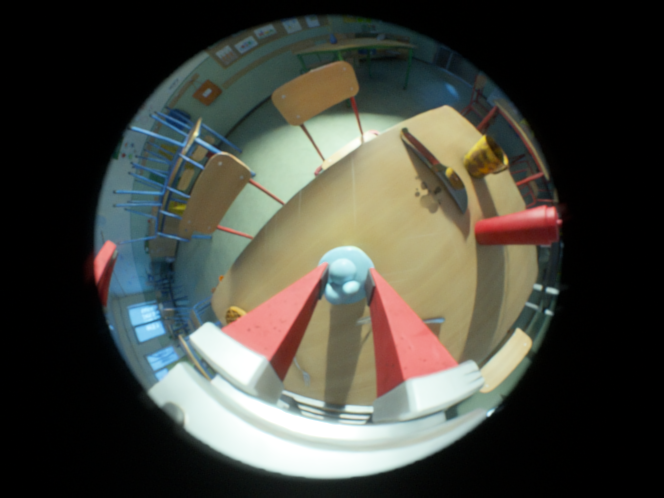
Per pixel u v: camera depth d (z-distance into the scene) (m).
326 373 0.225
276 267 0.246
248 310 0.274
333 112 0.851
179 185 0.815
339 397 0.216
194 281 1.490
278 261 0.245
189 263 1.539
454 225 0.163
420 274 0.182
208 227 0.354
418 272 0.183
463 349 0.136
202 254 1.340
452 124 0.133
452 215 0.163
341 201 0.214
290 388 0.259
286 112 0.236
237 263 0.277
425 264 0.180
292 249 0.237
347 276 0.096
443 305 0.167
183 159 0.378
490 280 0.130
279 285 0.245
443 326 0.163
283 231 0.241
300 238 0.233
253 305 0.268
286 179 0.957
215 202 0.310
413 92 0.588
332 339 0.220
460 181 0.144
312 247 0.227
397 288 0.192
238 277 0.278
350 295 0.086
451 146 0.148
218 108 0.707
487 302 0.129
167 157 0.617
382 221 0.198
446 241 0.169
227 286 0.294
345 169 0.211
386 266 0.197
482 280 0.139
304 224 0.230
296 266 0.235
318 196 0.224
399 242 0.192
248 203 1.062
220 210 0.346
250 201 1.056
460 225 0.159
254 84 0.680
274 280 0.248
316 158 0.894
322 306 0.224
